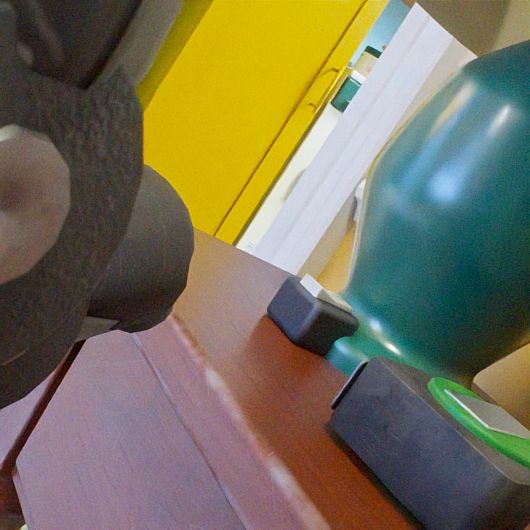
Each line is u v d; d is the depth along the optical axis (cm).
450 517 22.7
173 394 27.5
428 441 24.0
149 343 29.9
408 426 24.7
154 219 7.6
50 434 37.7
